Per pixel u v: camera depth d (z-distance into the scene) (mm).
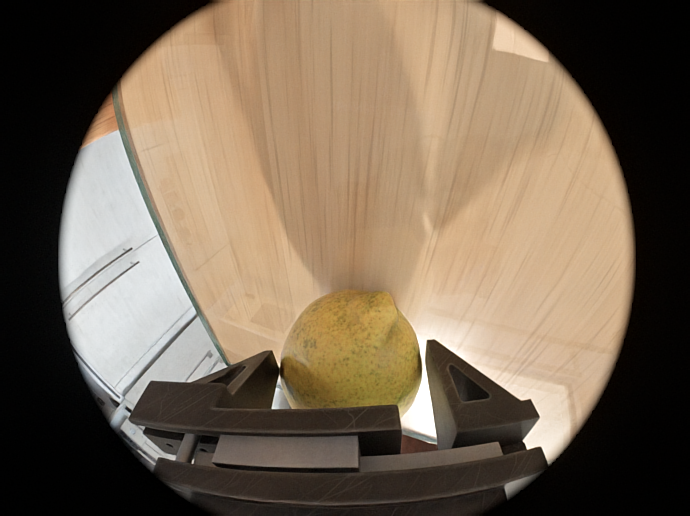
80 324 806
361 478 53
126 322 1025
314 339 107
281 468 59
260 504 51
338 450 61
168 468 54
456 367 104
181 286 1308
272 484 53
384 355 101
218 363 1207
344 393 98
